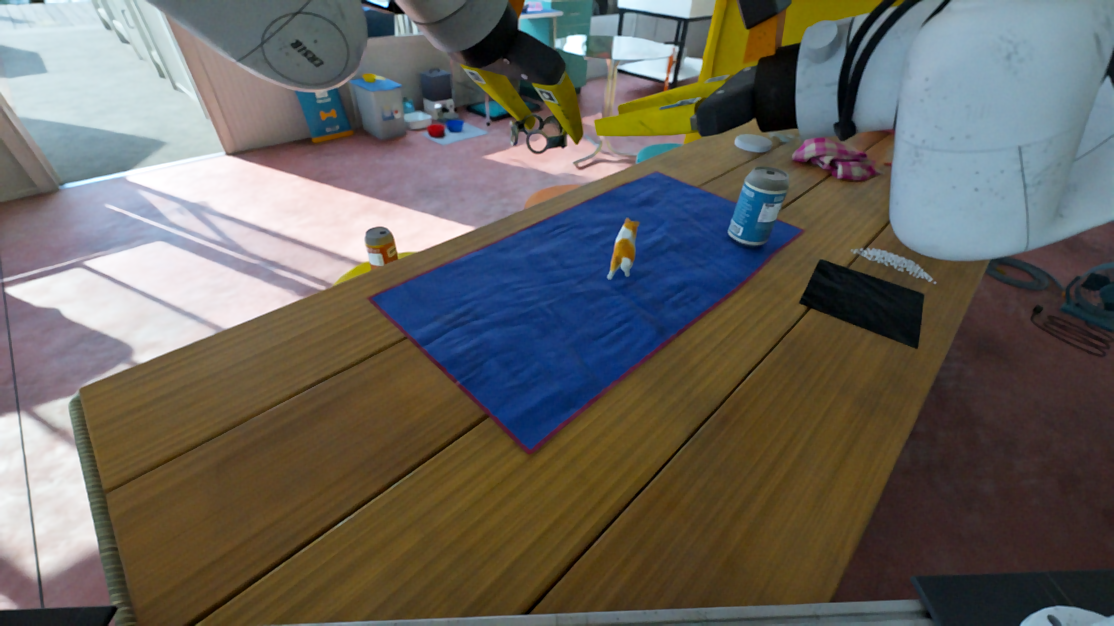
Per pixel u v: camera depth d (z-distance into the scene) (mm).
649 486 425
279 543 371
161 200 2643
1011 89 197
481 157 3363
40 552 1185
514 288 647
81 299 1950
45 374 1632
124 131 3426
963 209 238
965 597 339
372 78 3391
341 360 528
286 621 330
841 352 578
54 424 1478
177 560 358
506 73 387
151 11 3603
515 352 550
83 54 5118
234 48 232
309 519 387
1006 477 1492
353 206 2696
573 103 411
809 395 520
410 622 316
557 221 804
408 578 356
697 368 545
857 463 454
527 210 832
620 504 410
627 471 436
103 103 3887
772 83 321
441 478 421
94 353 1719
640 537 388
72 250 2222
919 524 1355
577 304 627
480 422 475
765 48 325
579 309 619
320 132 3404
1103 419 1702
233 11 215
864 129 312
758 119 340
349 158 3235
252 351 532
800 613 331
